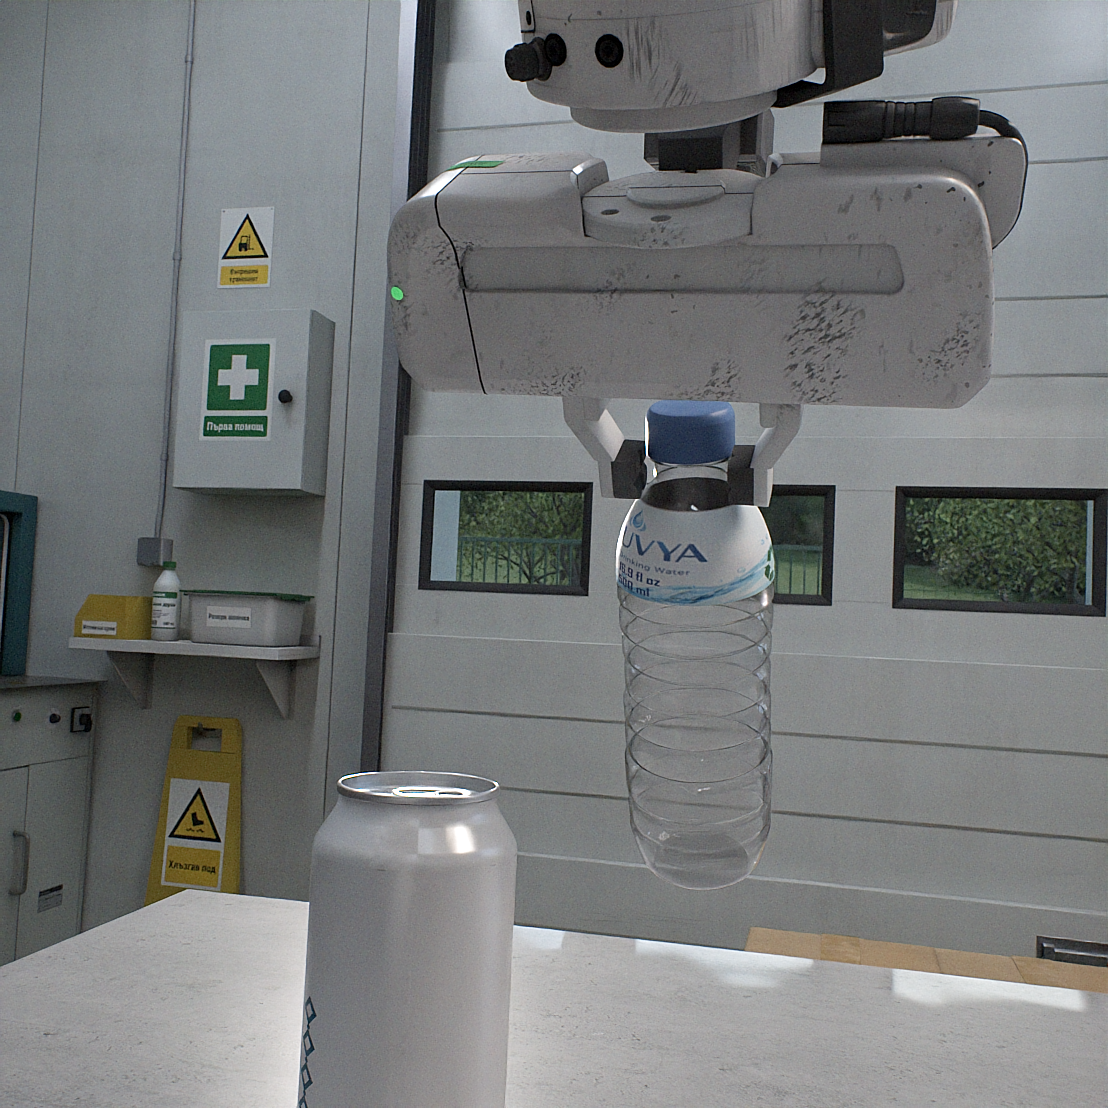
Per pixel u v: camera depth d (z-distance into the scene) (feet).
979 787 7.456
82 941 2.375
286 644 8.888
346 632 9.182
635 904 7.869
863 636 7.807
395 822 1.086
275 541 9.396
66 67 10.227
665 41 0.936
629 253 1.146
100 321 9.965
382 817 1.091
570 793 8.145
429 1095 1.057
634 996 2.179
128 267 9.928
